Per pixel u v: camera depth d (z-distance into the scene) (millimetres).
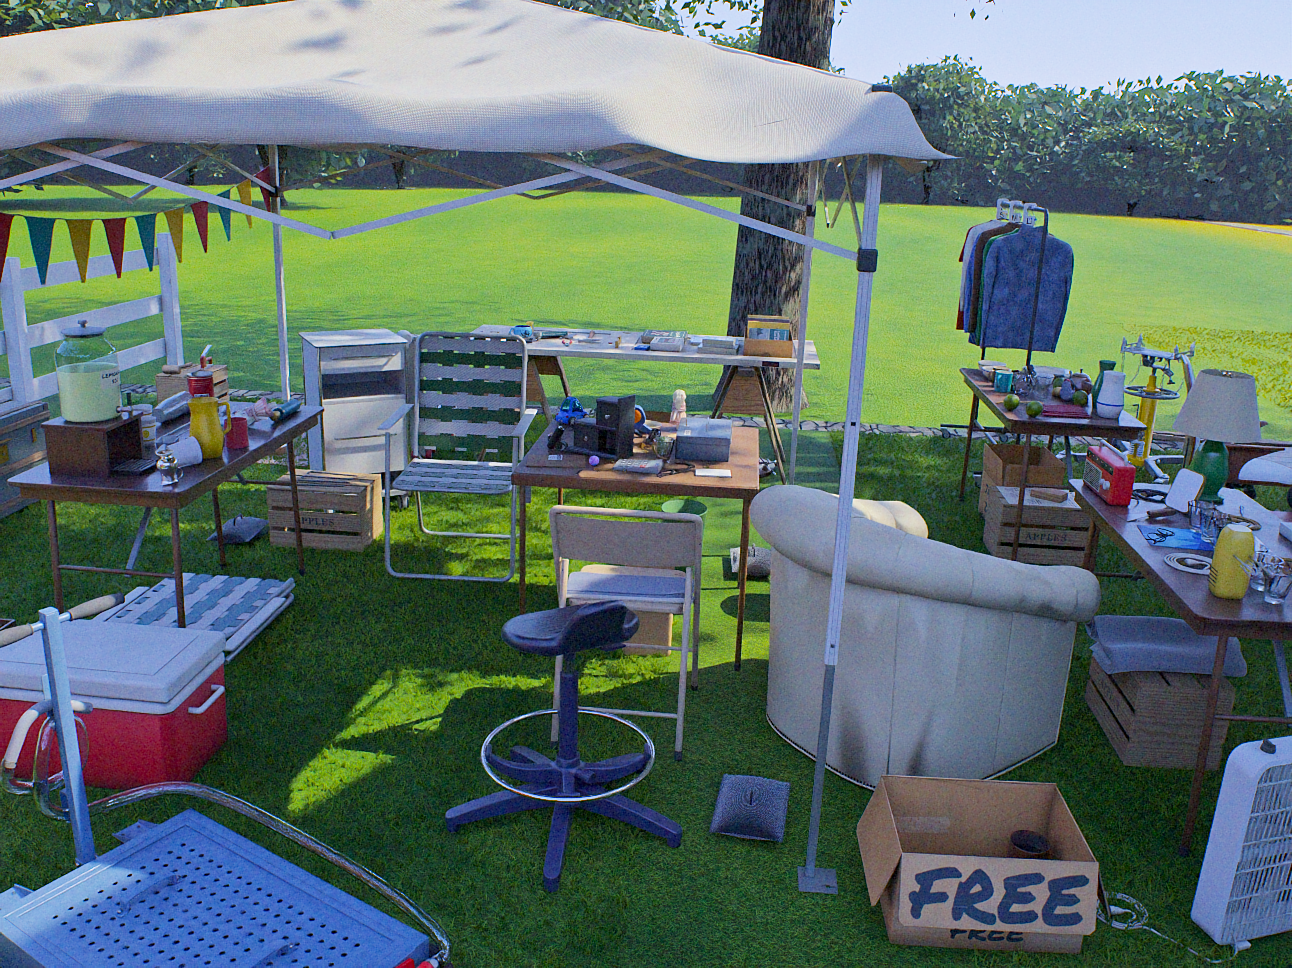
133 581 4464
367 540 4982
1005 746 3249
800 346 4797
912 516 3753
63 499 3406
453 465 4875
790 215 9824
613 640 2757
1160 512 3390
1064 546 5278
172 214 4009
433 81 2748
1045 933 2515
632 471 3812
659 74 2458
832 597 2554
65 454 3421
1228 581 2740
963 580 2868
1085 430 4709
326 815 2954
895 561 2861
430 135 2276
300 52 2856
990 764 3226
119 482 3393
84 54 2641
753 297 10083
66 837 2801
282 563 4724
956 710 3076
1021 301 6176
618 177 2332
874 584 2914
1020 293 6164
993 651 3077
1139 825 3029
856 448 2447
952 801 2807
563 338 6323
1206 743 2820
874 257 2318
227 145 4544
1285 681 2844
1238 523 3378
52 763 3033
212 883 2403
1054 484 5365
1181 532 3265
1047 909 2453
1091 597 3195
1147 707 3292
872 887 2577
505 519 5425
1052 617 3167
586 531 3227
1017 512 4882
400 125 2276
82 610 2349
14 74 2501
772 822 2915
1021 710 3249
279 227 4878
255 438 3957
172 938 2225
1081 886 2452
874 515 3622
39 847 2750
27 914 2267
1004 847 2838
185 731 3043
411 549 4979
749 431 4432
